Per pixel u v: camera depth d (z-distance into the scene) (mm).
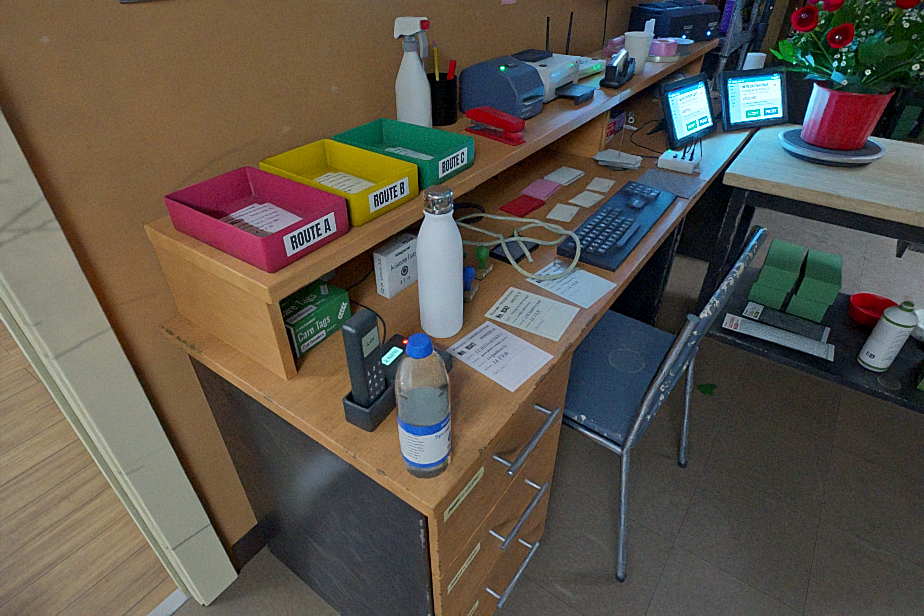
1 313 759
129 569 1324
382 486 726
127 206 808
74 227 759
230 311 793
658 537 1390
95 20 695
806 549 1362
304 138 1036
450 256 780
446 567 796
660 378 943
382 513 774
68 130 713
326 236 744
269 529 1240
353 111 1115
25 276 716
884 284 2372
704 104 1707
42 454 1615
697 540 1383
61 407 877
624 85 1511
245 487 1180
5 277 698
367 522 829
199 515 1129
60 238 735
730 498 1485
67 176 730
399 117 1136
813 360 1661
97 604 1256
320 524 981
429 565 788
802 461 1587
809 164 1518
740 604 1252
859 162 1458
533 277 1022
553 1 1625
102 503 1477
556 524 1421
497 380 795
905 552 1355
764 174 1458
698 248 2529
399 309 945
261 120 945
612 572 1315
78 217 759
